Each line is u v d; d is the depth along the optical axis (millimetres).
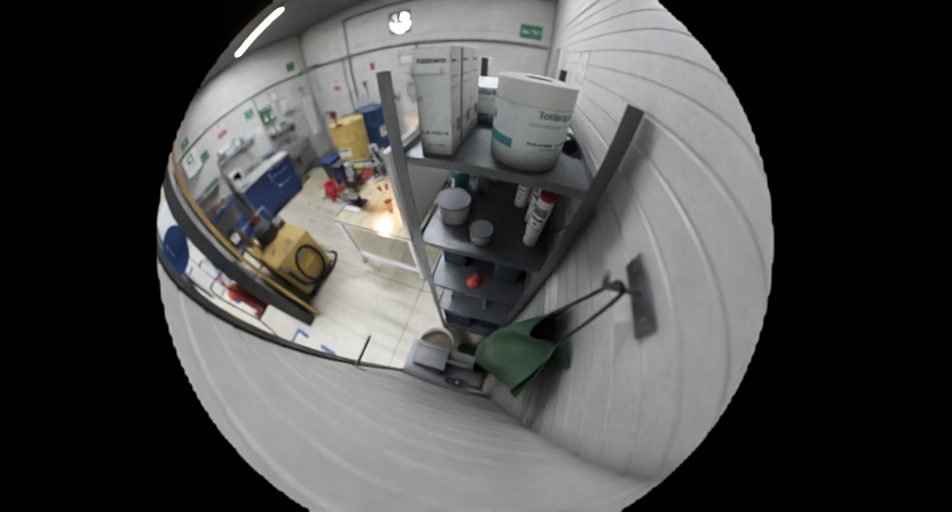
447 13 1666
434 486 85
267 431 53
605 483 73
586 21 449
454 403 530
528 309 863
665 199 189
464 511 57
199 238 546
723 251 88
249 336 185
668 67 129
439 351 1032
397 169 473
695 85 88
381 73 283
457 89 383
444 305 1349
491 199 890
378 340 1747
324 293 2009
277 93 2189
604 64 370
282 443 53
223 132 1444
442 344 1639
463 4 1523
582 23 505
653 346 156
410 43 2079
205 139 1102
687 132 133
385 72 281
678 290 144
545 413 346
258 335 211
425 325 1873
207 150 1239
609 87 359
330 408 158
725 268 83
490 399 932
